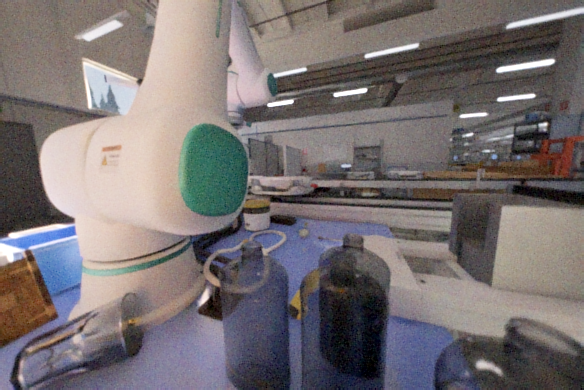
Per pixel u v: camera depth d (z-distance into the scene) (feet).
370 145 20.194
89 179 0.853
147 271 1.115
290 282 1.474
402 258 1.565
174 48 0.904
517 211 0.982
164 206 0.726
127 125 0.786
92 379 0.819
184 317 1.150
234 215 1.102
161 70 0.887
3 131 11.502
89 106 15.324
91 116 14.848
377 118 20.695
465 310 0.994
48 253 1.337
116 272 1.047
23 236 1.511
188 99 0.892
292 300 1.219
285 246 2.144
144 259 1.111
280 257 1.886
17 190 12.035
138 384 0.796
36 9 12.666
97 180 0.822
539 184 6.190
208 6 1.002
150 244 1.119
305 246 2.131
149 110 0.797
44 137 13.128
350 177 8.171
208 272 1.352
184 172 0.749
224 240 2.364
